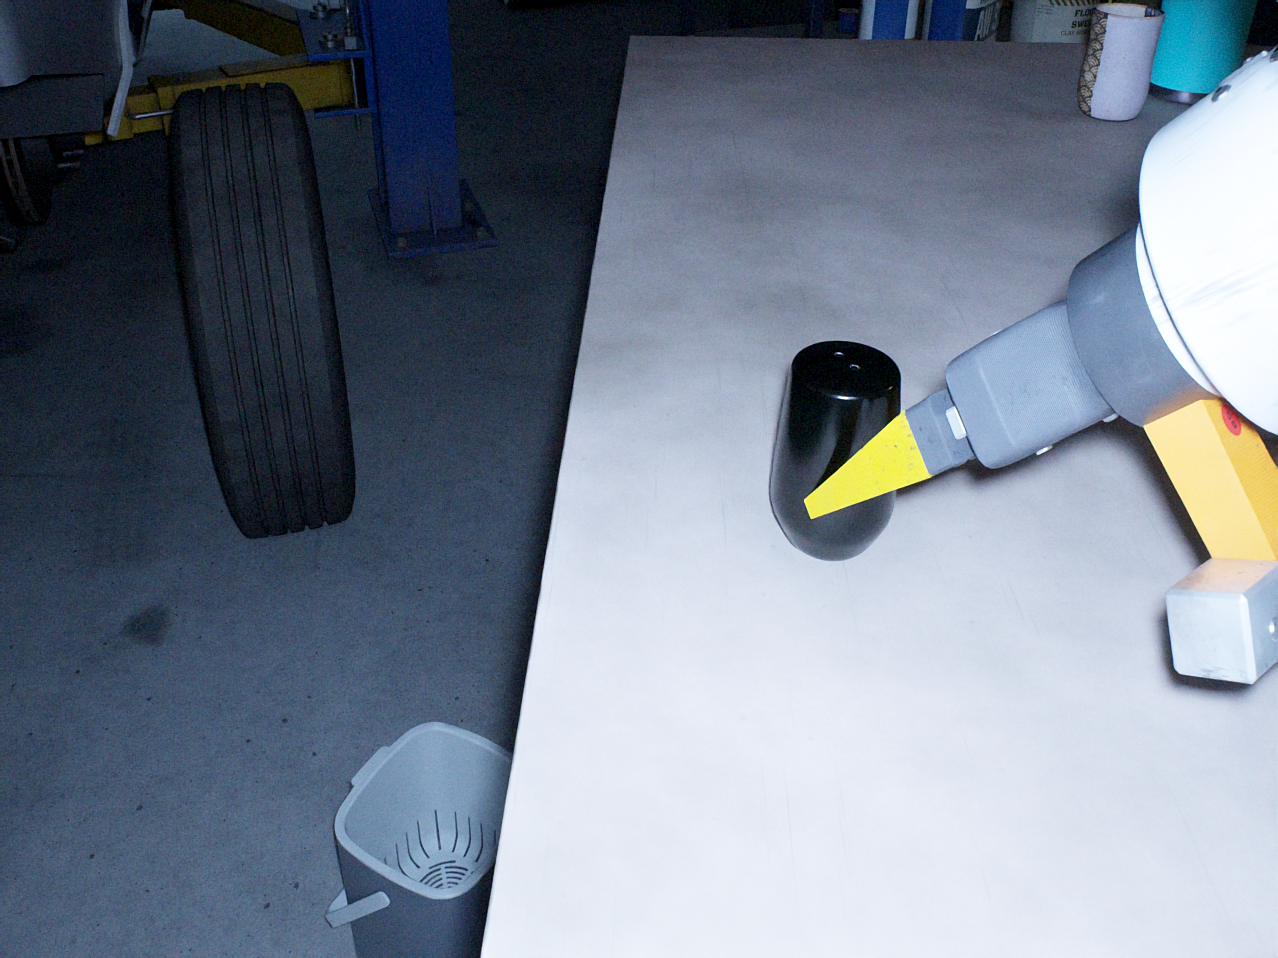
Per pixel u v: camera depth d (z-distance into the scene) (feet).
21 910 4.322
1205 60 3.633
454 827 4.466
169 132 8.300
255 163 5.135
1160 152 1.068
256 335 5.031
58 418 7.400
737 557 1.677
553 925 1.160
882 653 1.503
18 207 6.198
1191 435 1.162
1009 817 1.277
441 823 4.469
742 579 1.633
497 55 15.667
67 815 4.700
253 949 4.187
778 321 2.346
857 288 2.486
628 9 18.269
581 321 8.637
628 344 2.256
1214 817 1.278
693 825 1.266
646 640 1.523
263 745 5.027
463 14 17.909
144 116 8.090
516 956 1.130
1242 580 1.084
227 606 5.822
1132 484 1.843
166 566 6.098
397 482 6.784
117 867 4.486
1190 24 3.614
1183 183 1.021
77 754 4.979
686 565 1.660
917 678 1.464
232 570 6.070
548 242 9.964
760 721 1.399
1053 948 1.140
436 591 5.928
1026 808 1.288
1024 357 1.193
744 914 1.171
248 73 8.501
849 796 1.301
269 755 4.978
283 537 6.319
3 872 4.465
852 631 1.540
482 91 14.108
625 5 18.533
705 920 1.165
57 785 4.833
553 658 1.493
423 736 4.244
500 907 1.177
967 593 1.608
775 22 12.328
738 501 1.798
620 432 1.974
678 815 1.278
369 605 5.832
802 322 2.343
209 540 6.294
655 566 1.658
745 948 1.139
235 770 4.906
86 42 4.397
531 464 6.955
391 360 8.094
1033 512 1.776
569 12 18.061
